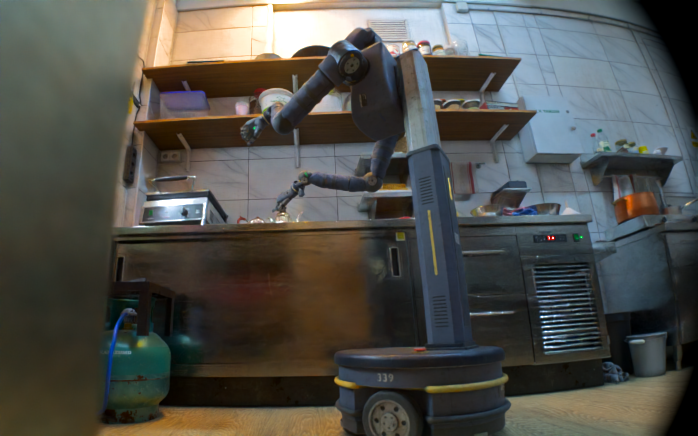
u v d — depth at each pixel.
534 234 1.735
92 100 0.156
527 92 2.577
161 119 2.205
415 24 2.839
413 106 1.270
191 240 1.829
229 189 2.450
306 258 1.748
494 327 1.628
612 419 0.988
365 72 1.324
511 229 1.746
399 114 1.346
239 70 2.369
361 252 1.746
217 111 2.615
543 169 2.408
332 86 1.322
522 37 2.718
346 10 2.901
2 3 0.098
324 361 1.621
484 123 2.268
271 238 1.781
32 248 0.118
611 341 1.838
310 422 1.310
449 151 2.466
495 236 1.741
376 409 0.963
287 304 1.694
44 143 0.125
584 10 2.783
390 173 2.399
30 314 0.116
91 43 0.153
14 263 0.110
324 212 2.382
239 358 1.670
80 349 0.144
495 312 1.603
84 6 0.145
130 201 2.172
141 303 1.341
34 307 0.118
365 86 1.319
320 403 1.627
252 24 2.824
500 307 1.650
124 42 0.185
